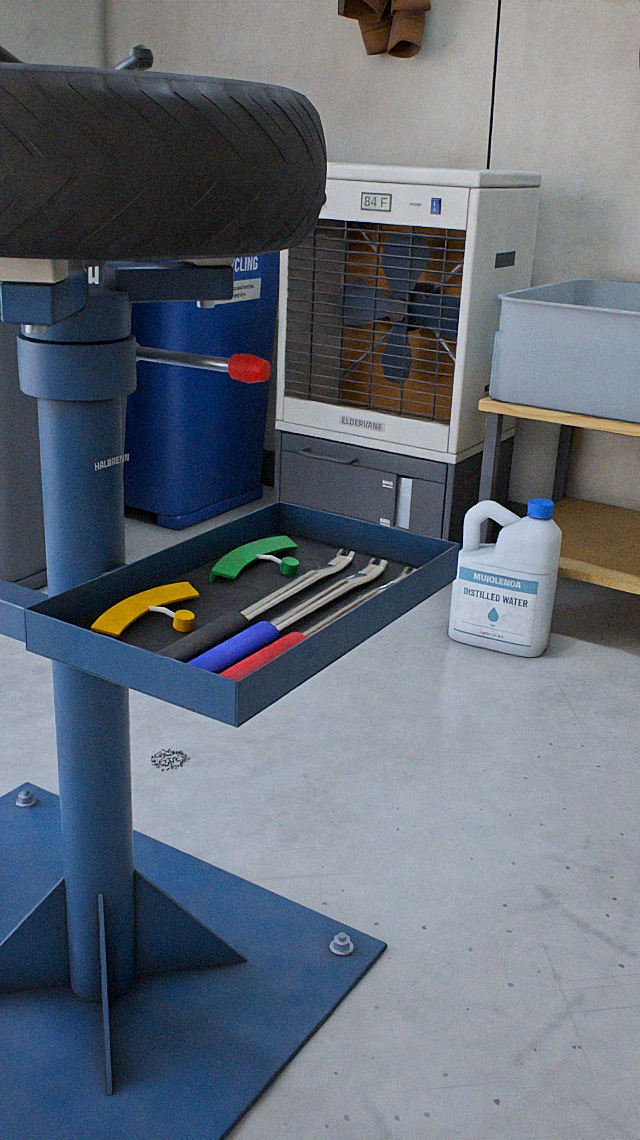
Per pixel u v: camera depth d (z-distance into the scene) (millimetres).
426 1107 1046
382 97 2453
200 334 2430
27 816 1453
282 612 893
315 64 2517
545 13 2214
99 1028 1112
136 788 1541
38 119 676
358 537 1035
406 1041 1123
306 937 1253
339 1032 1131
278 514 1077
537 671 1947
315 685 1860
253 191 755
